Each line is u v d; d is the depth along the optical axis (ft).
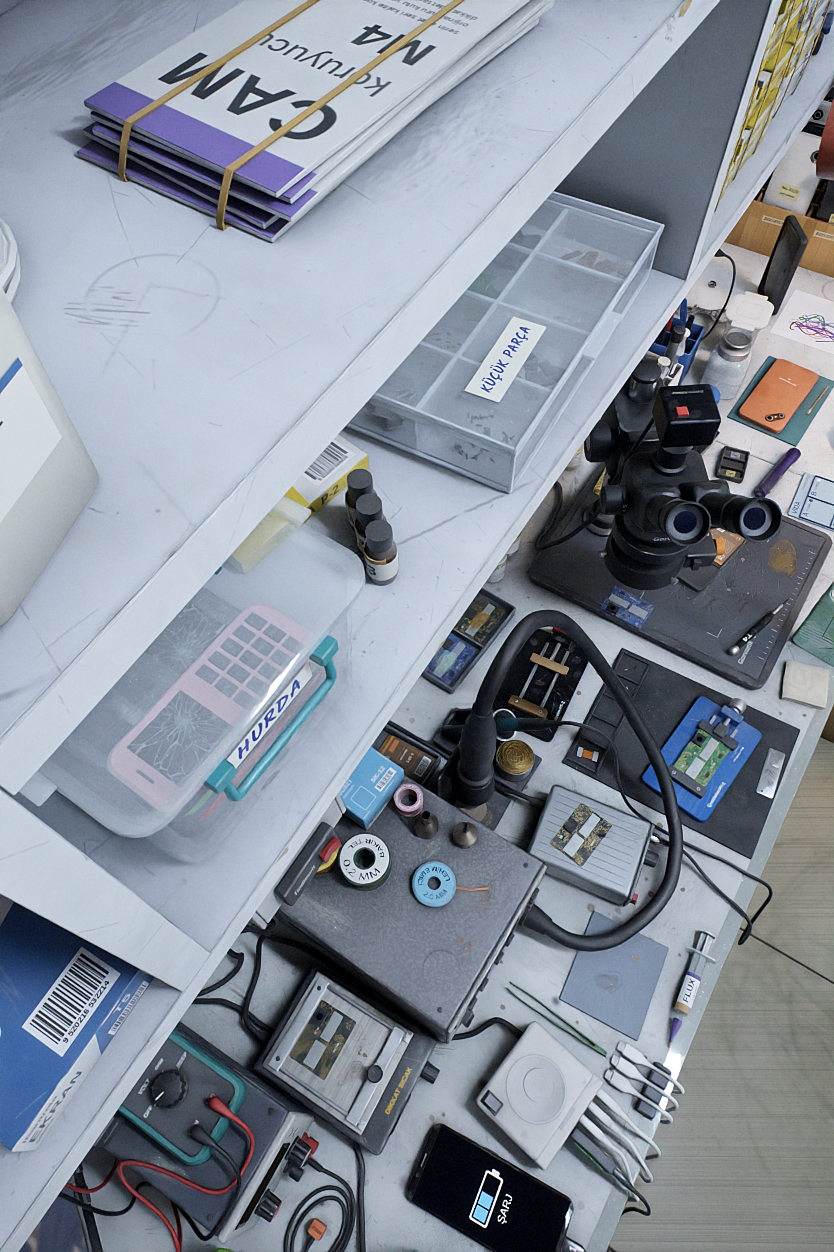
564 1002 3.083
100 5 1.153
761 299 4.540
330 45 1.001
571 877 3.196
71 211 0.930
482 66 1.062
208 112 0.936
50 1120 1.124
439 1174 2.800
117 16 1.138
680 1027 3.035
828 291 4.975
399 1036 2.886
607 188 1.905
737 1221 4.777
